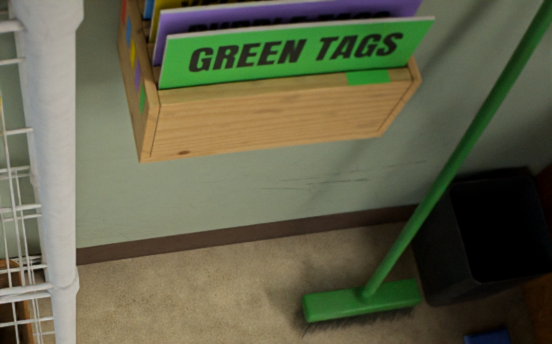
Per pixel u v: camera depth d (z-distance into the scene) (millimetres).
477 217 1797
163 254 1842
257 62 807
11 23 350
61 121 442
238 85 834
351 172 1537
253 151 1379
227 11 761
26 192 1410
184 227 1712
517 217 1675
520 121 1389
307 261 1842
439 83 1208
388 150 1453
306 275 1833
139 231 1695
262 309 1811
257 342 1791
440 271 1699
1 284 1647
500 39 1086
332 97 855
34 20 343
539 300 1754
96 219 1589
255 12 768
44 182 526
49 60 379
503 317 1812
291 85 835
